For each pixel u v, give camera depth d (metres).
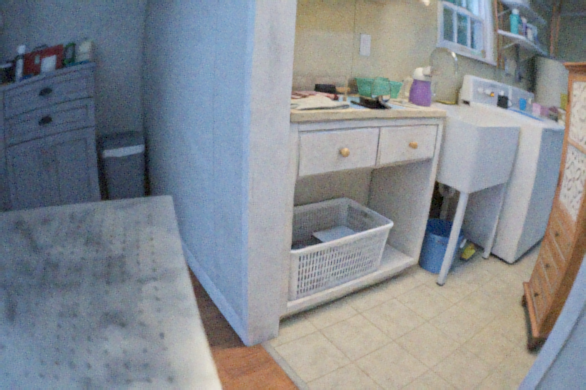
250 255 1.317
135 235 0.649
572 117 1.247
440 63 2.190
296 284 1.571
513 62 2.755
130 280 0.523
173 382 0.357
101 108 2.374
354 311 1.723
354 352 1.467
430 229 2.148
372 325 1.629
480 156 1.645
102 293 0.484
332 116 1.311
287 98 1.176
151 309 0.468
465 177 1.690
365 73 1.901
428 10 1.983
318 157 1.357
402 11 1.882
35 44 1.836
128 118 2.517
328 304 1.768
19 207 1.808
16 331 0.354
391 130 1.507
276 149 1.222
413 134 1.589
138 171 2.414
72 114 1.855
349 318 1.674
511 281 1.928
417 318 1.670
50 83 1.685
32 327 0.375
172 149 1.967
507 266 2.090
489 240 2.131
